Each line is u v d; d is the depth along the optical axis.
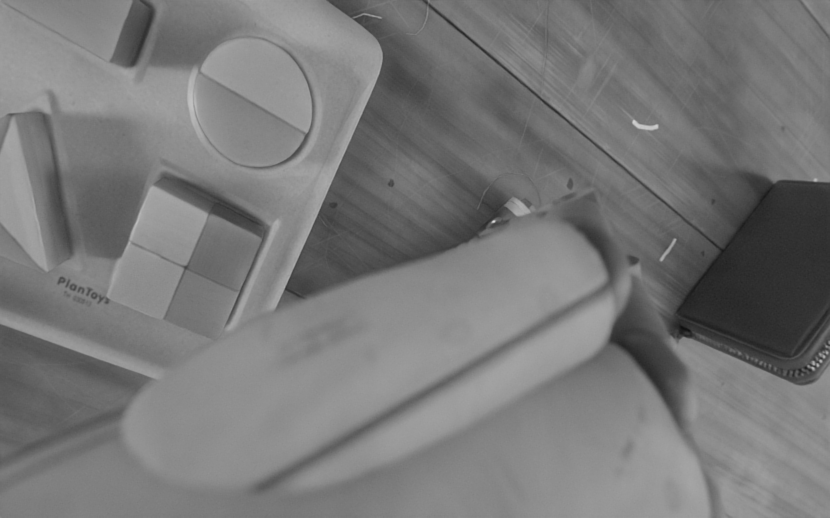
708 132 0.329
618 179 0.313
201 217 0.207
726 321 0.310
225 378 0.050
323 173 0.240
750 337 0.291
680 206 0.333
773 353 0.276
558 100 0.291
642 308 0.086
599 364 0.064
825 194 0.315
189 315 0.215
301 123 0.209
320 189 0.241
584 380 0.061
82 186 0.213
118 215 0.220
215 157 0.225
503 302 0.057
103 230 0.220
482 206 0.287
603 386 0.062
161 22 0.207
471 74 0.271
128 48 0.197
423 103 0.266
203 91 0.195
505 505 0.052
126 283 0.204
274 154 0.208
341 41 0.229
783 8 0.331
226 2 0.212
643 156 0.316
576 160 0.301
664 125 0.317
